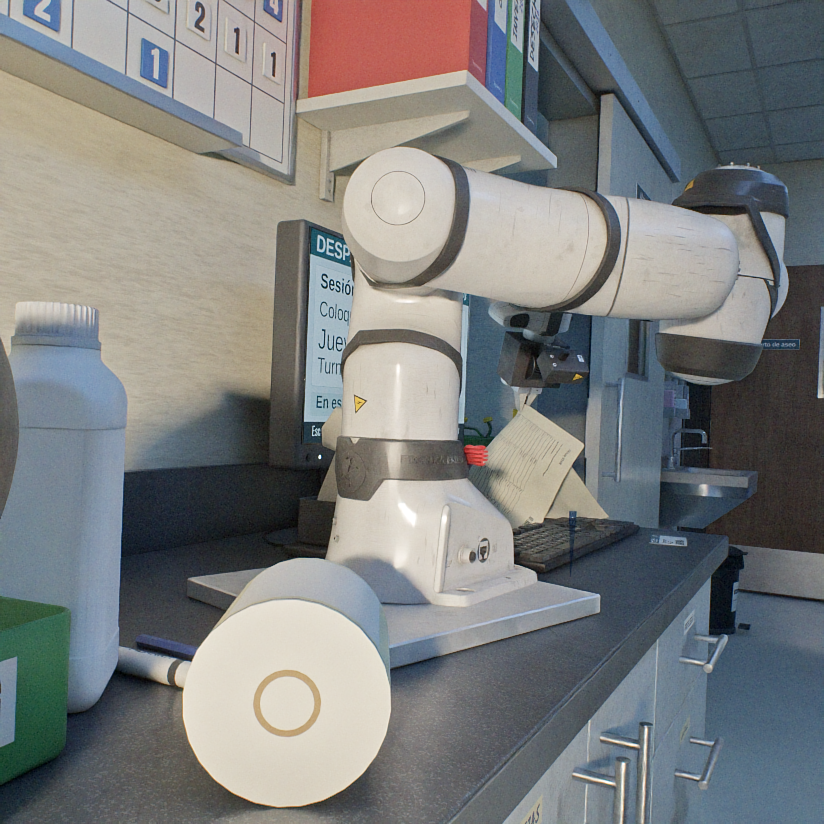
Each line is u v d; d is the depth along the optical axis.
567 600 0.728
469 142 1.324
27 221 0.837
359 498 0.710
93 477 0.464
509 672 0.574
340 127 1.277
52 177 0.861
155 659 0.524
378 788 0.390
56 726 0.403
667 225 0.697
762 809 2.266
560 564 0.979
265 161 1.156
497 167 1.397
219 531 1.090
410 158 0.639
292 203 1.237
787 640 4.062
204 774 0.398
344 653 0.369
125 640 0.615
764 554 5.130
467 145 1.339
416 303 0.767
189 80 1.017
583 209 0.702
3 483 0.221
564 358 1.233
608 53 2.442
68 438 0.459
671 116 3.862
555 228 0.694
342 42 1.208
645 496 3.287
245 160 1.113
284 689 0.368
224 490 1.096
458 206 0.644
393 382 0.704
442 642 0.605
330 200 1.304
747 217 0.757
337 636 0.368
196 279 1.059
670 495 3.693
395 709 0.494
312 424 1.070
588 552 1.076
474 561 0.727
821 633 4.226
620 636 0.681
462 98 1.140
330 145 1.296
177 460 1.041
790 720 2.960
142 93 0.866
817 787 2.418
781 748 2.700
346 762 0.369
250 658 0.367
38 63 0.782
